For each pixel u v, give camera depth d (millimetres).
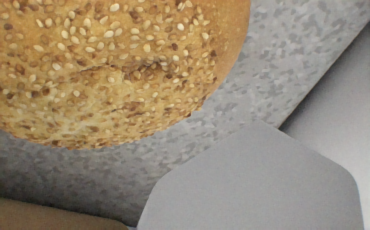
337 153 188
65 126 133
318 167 73
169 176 63
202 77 135
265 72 180
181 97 135
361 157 177
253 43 170
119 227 206
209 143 202
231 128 198
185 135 197
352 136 183
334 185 71
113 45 117
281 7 162
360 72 186
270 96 189
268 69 179
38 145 189
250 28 166
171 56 123
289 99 192
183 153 204
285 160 73
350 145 183
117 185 212
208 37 127
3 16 114
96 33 116
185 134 197
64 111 128
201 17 122
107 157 199
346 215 66
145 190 217
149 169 208
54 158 195
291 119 214
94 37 115
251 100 189
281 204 64
